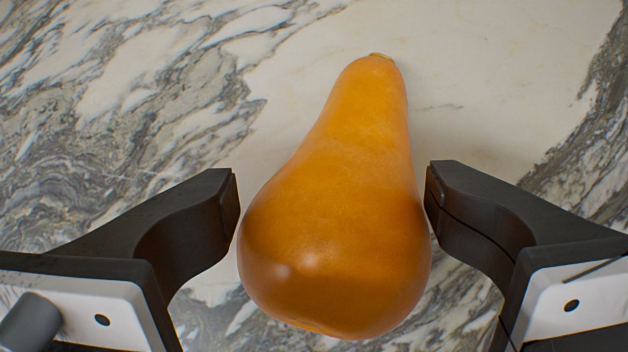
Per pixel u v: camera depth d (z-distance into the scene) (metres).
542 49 0.205
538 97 0.198
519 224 0.089
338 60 0.194
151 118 0.181
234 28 0.195
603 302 0.055
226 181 0.122
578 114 0.198
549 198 0.186
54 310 0.057
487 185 0.107
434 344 0.167
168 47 0.190
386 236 0.112
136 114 0.181
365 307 0.111
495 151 0.189
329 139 0.136
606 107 0.201
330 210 0.112
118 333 0.060
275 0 0.200
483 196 0.101
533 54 0.204
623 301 0.056
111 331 0.059
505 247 0.096
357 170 0.123
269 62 0.191
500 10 0.209
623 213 0.187
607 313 0.057
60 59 0.185
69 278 0.060
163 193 0.112
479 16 0.207
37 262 0.063
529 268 0.059
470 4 0.208
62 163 0.174
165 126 0.181
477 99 0.195
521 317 0.060
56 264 0.063
